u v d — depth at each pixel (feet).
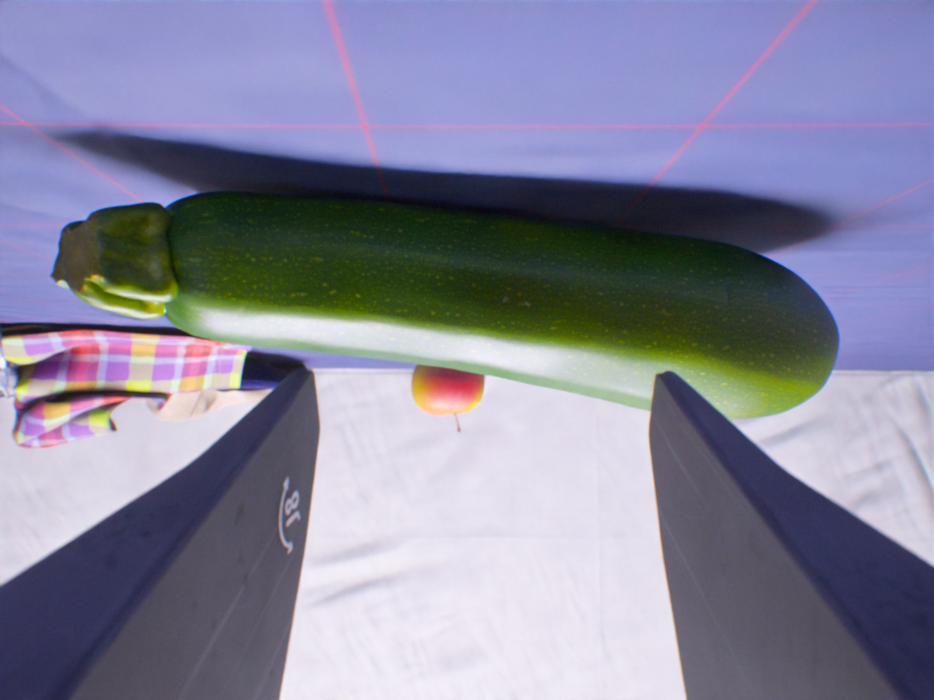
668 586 0.293
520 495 2.452
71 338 1.216
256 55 0.294
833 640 0.168
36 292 0.890
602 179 0.448
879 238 0.601
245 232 0.411
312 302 0.429
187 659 0.199
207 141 0.387
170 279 0.402
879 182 0.455
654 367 0.496
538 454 2.461
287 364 2.168
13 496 2.458
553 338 0.470
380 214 0.456
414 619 2.398
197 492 0.219
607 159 0.412
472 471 2.465
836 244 0.622
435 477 2.456
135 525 0.203
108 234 0.388
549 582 2.410
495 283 0.456
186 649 0.199
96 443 2.478
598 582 2.412
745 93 0.328
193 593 0.202
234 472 0.233
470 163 0.419
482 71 0.306
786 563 0.190
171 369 1.496
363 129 0.370
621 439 2.471
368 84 0.319
